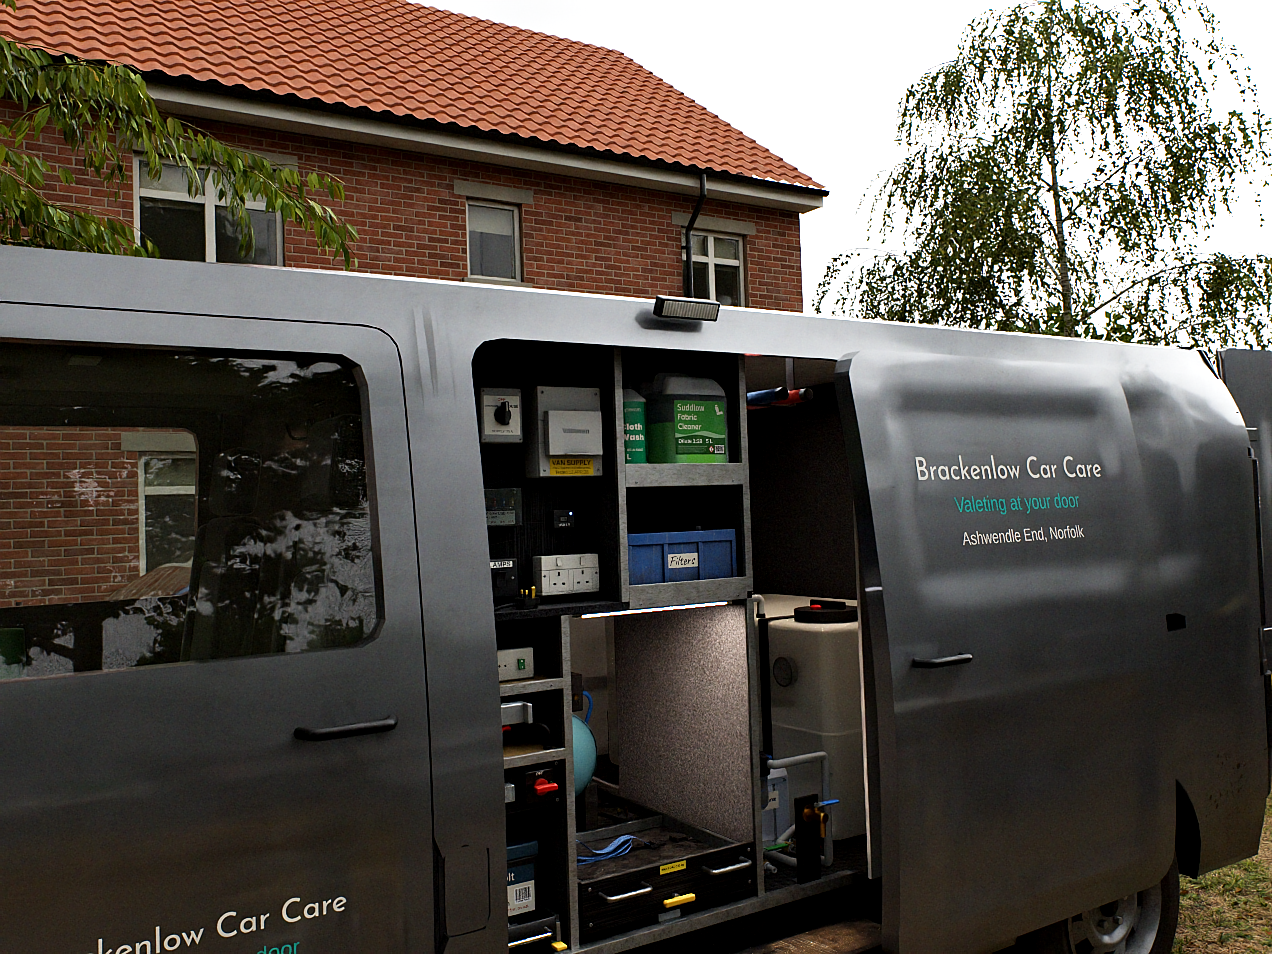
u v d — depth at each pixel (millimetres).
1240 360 3715
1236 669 3307
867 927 2604
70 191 8414
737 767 2619
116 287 1791
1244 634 3340
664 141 11979
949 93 19207
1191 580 3221
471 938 1937
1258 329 14961
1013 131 16952
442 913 2054
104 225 5551
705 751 2731
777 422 4117
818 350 2614
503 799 1980
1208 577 3263
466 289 2144
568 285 10782
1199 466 3297
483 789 1960
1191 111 15747
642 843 2693
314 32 11220
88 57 8322
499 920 1967
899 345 2775
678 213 11548
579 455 2398
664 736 2891
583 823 2817
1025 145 17486
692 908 2499
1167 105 16918
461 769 1940
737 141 13019
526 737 2438
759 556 4218
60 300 1738
